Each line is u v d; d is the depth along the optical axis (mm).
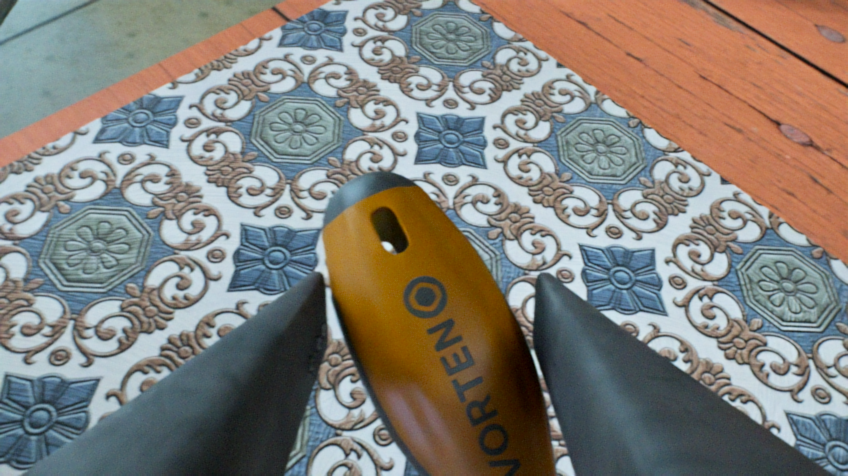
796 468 76
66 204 405
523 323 385
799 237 433
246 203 415
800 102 504
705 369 378
